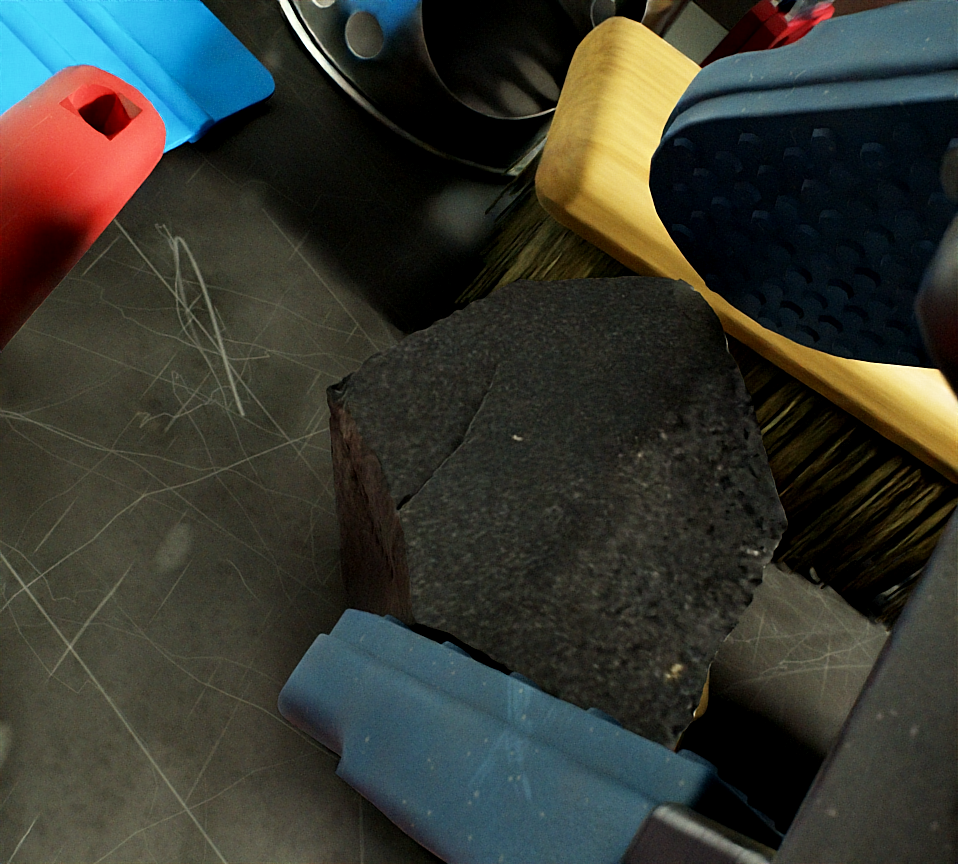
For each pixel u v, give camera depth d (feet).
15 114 0.573
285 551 0.764
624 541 0.381
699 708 0.822
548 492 0.397
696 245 0.444
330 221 0.932
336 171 0.963
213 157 0.900
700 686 0.350
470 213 1.026
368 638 0.323
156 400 0.769
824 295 0.424
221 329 0.824
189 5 0.946
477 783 0.265
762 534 0.387
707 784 0.235
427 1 1.148
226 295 0.841
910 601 0.205
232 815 0.663
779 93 0.362
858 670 1.000
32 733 0.629
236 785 0.673
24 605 0.659
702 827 0.222
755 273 0.437
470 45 1.149
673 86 0.864
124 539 0.710
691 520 0.389
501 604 0.365
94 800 0.628
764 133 0.368
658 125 0.827
